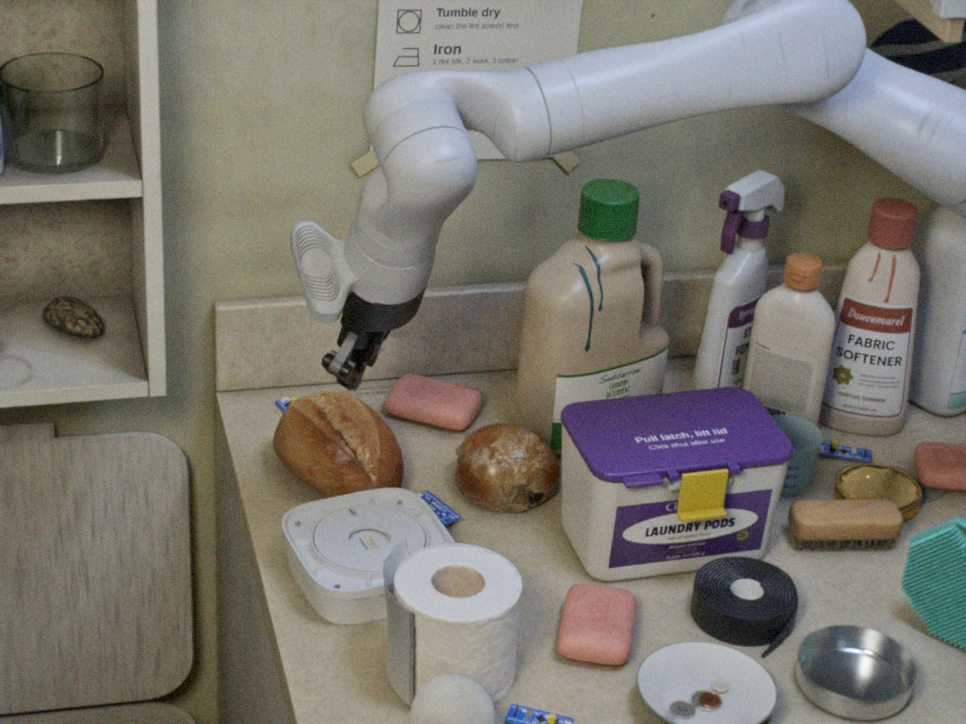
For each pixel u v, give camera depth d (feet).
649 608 5.651
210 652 7.174
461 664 5.113
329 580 5.498
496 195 6.495
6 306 6.208
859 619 5.663
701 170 6.637
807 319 6.179
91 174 5.535
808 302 6.171
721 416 5.808
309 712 5.172
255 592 5.843
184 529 6.697
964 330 6.495
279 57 6.062
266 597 5.595
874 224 6.232
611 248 6.059
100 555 6.665
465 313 6.625
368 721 5.154
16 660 6.758
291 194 6.310
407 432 6.404
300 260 5.128
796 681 5.400
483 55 6.214
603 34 6.290
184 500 6.651
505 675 5.225
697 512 5.593
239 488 6.069
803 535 5.895
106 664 6.847
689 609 5.658
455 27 6.143
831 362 6.482
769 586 5.611
